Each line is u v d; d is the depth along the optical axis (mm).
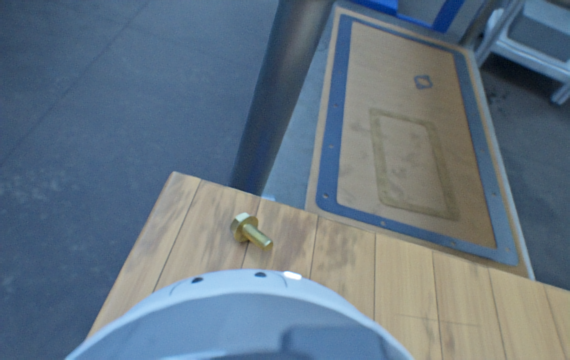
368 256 292
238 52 1535
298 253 278
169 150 1151
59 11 1410
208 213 280
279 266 268
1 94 1124
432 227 828
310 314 70
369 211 811
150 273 244
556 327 296
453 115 1109
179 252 257
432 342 263
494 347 273
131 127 1168
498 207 916
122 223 974
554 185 1514
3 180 967
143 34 1452
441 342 265
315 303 75
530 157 1589
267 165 471
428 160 961
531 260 1245
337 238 295
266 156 458
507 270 808
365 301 269
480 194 931
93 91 1218
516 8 1729
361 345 51
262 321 65
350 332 52
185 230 267
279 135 442
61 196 978
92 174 1038
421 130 1029
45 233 913
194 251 260
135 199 1024
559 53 1827
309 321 67
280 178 811
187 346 58
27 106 1121
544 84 2014
